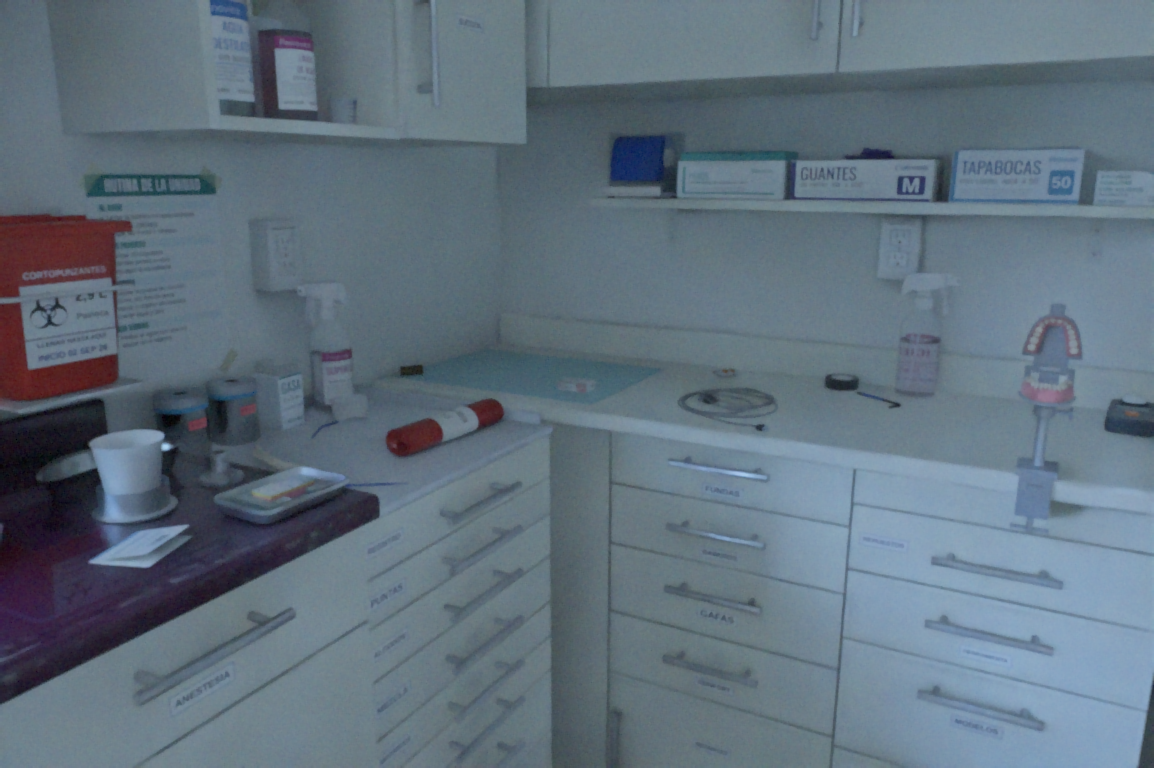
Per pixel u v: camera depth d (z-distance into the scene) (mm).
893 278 1610
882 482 1325
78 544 845
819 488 1374
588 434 1559
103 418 1194
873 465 1261
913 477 1238
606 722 1675
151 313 1278
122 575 780
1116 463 1216
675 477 1493
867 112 1613
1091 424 1407
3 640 671
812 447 1299
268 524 895
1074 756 1273
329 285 1469
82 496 964
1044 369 1172
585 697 1686
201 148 1320
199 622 812
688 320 1869
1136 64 1211
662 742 1621
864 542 1357
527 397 1569
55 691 696
